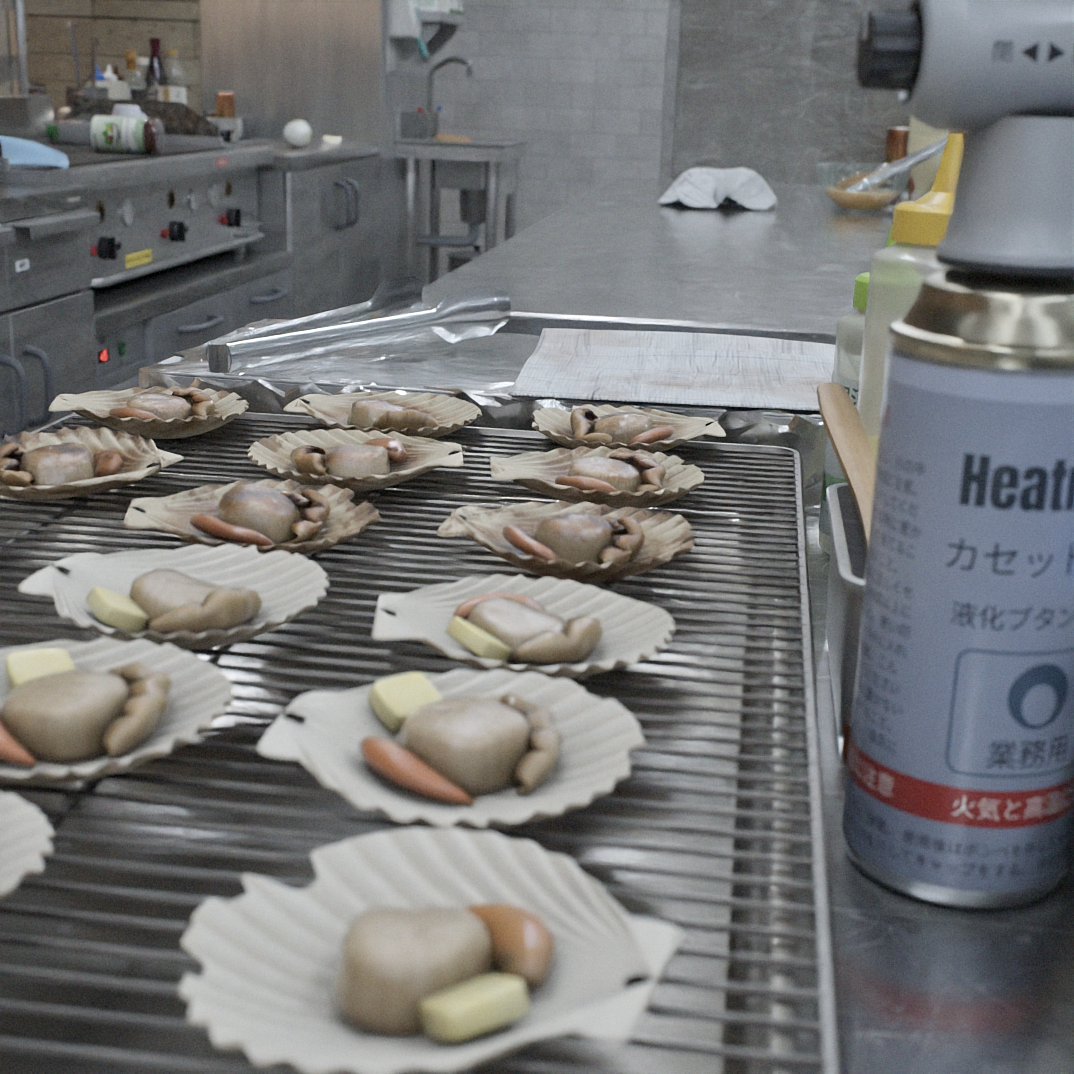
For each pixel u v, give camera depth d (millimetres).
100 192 3295
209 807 430
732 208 3040
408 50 5392
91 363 3098
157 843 407
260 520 640
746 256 2213
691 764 561
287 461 763
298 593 564
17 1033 394
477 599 551
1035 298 425
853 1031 409
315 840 414
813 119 3847
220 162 3857
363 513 662
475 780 426
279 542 644
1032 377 423
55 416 2957
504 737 429
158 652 491
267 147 4211
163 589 542
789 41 3807
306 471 736
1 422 2749
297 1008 327
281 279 4263
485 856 379
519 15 6732
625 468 735
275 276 4210
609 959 334
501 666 493
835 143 3854
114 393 870
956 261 438
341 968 323
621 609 562
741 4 3801
